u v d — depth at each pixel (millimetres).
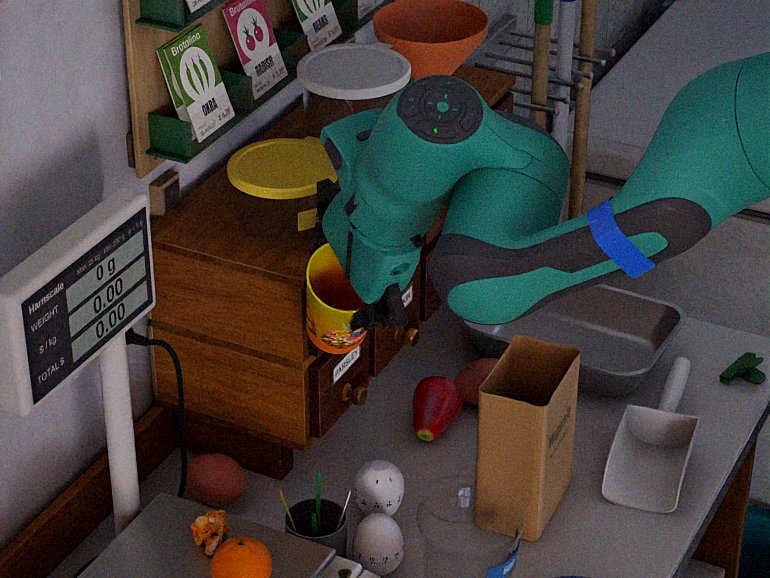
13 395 1601
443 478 2082
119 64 1869
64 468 1966
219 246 1934
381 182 1537
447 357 2297
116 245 1672
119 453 1800
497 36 2757
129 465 1812
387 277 1670
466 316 1514
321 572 1768
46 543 1912
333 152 1625
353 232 1638
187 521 1825
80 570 1930
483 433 1934
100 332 1683
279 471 2068
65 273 1606
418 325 2193
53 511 1915
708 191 1381
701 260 2912
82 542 1980
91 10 1799
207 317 1973
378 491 1971
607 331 2344
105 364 1744
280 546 1792
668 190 1384
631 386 2204
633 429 2135
